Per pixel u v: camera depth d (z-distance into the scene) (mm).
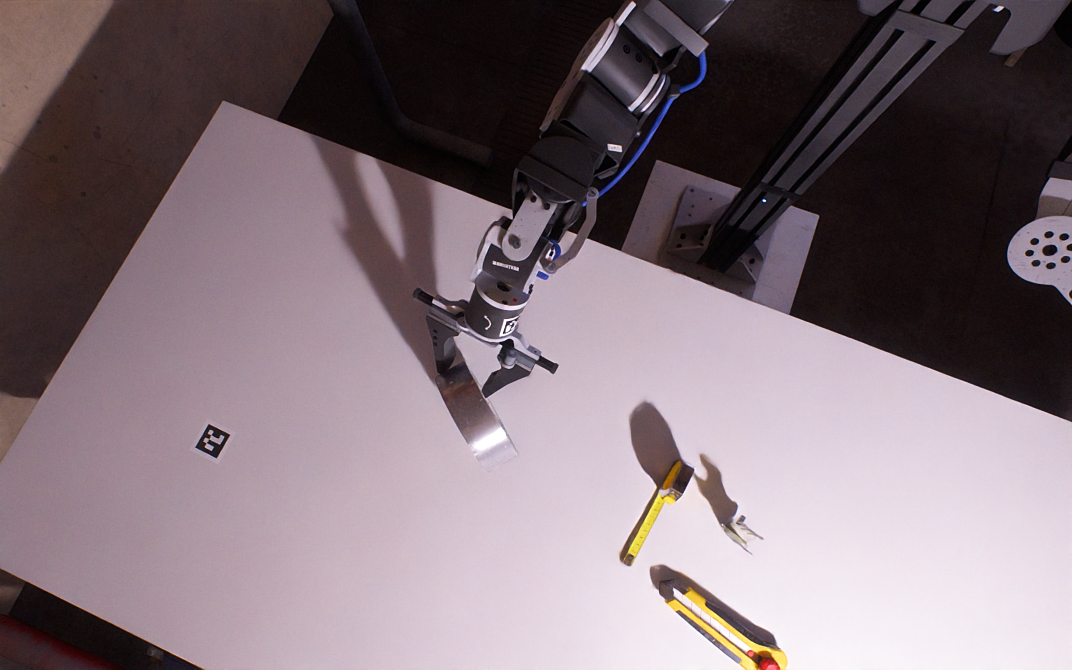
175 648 639
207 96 1387
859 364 704
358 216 759
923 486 670
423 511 670
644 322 720
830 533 659
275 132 790
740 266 978
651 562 654
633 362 709
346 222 757
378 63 1345
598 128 472
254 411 700
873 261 1540
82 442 694
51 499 679
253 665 634
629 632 637
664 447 684
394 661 634
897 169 1603
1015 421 686
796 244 1051
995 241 1549
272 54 1551
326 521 669
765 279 1036
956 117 1638
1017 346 1481
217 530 668
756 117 1646
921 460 677
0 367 1127
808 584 647
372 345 718
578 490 674
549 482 676
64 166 1108
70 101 1075
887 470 674
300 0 1582
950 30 448
